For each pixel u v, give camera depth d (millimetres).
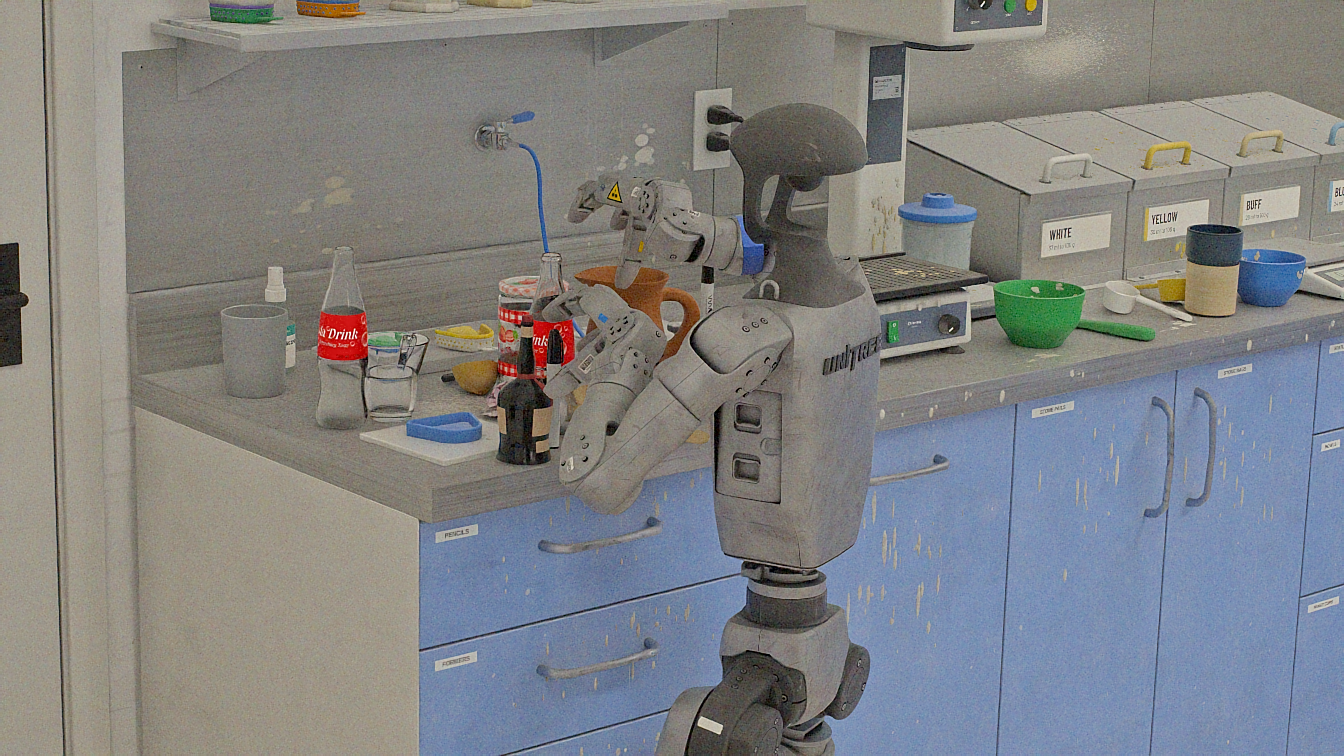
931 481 3549
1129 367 3728
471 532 3072
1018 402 3594
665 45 3936
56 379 3408
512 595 3129
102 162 3391
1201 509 3933
